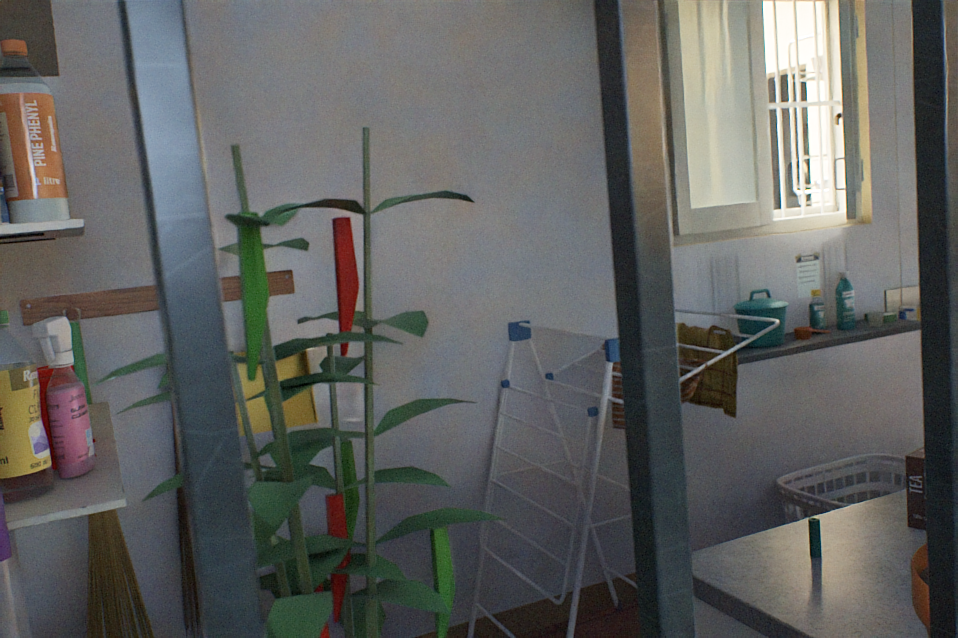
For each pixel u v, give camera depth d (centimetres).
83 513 112.6
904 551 112.4
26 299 213.4
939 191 26.9
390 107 248.7
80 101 216.3
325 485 31.3
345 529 30.5
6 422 115.6
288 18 235.3
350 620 31.1
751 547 118.0
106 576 221.0
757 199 307.1
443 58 254.0
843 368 327.8
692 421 300.9
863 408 333.6
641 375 22.8
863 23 319.6
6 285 212.8
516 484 274.7
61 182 131.9
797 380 318.9
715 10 294.6
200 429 18.2
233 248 31.8
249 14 231.1
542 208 270.9
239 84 231.4
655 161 22.3
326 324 245.9
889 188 330.3
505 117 263.5
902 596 100.5
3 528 97.8
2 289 212.5
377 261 250.6
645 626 24.2
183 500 226.6
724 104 299.1
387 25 246.5
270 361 25.2
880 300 332.9
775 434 316.6
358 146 245.8
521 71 264.5
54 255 216.6
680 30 289.5
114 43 218.4
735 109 301.1
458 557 268.4
